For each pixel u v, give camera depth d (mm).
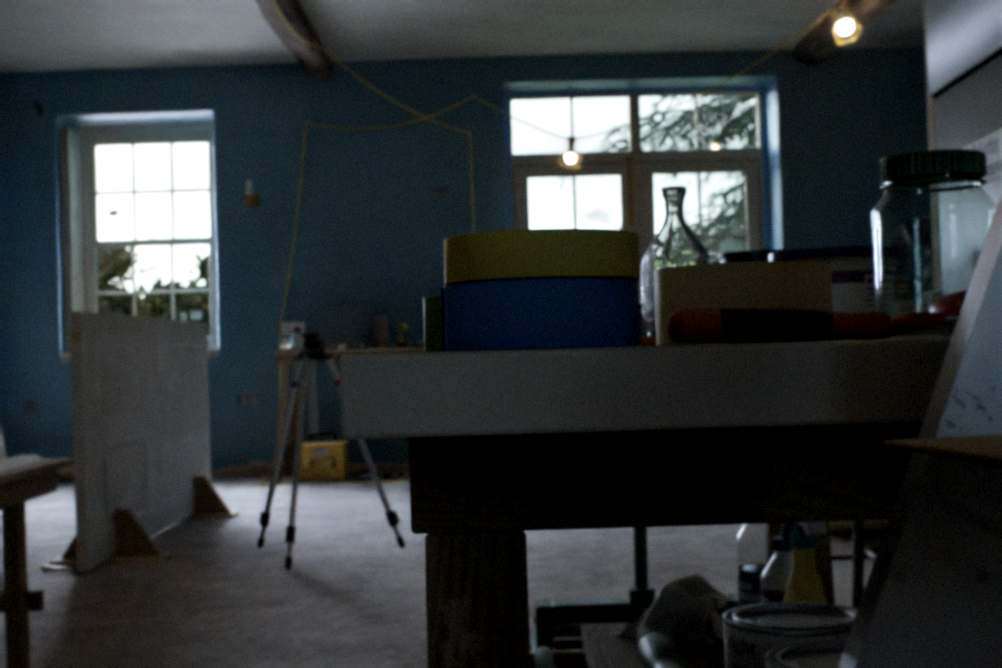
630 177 8700
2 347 8344
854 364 604
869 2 6854
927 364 604
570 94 8719
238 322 8350
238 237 8355
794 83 8374
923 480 510
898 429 782
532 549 4876
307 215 8357
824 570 1888
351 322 8352
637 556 2640
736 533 5130
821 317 662
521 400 604
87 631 3595
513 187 8714
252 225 8356
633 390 604
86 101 8359
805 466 781
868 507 781
